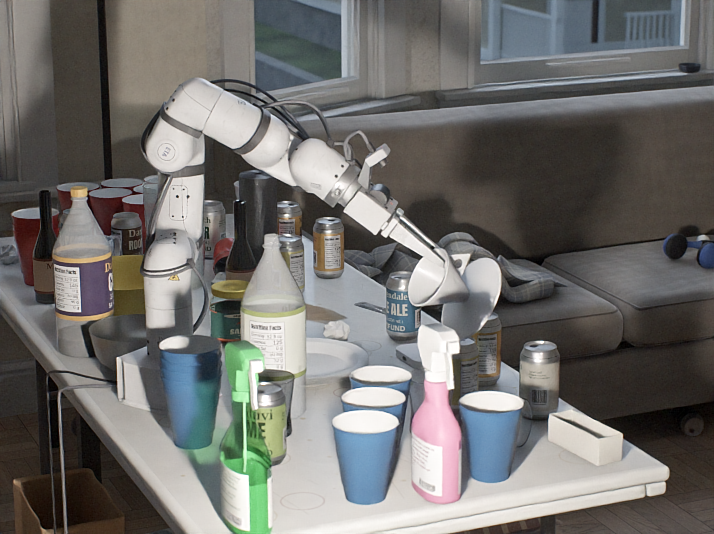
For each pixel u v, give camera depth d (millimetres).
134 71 5023
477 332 3097
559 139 5277
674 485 4599
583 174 5312
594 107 5357
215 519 2580
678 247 5084
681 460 4764
